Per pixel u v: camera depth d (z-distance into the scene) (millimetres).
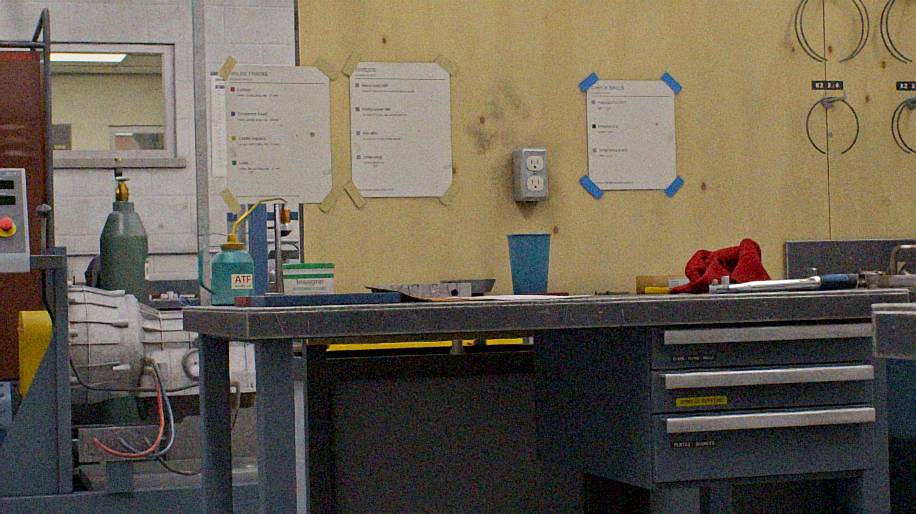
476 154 3327
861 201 3571
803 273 3518
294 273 3082
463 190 3318
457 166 3315
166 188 8999
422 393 3410
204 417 3090
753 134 3502
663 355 2707
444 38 3314
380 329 2540
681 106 3457
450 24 3318
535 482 3475
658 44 3445
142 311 5509
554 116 3376
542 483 3480
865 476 2809
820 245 3531
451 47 3317
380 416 3384
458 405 3432
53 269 5243
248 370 5549
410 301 2814
